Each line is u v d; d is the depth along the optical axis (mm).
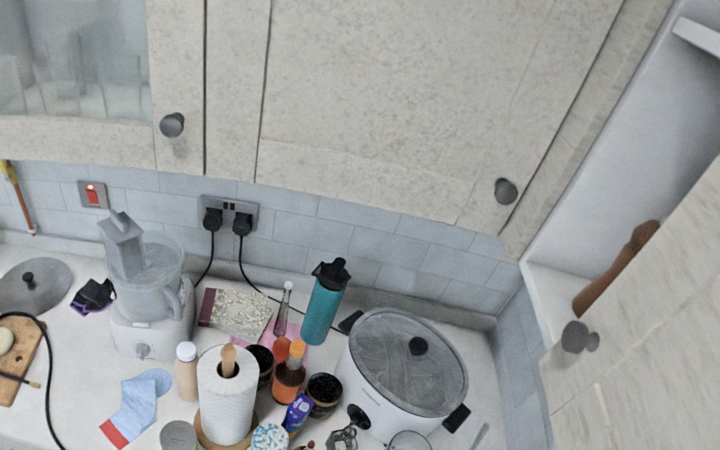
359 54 420
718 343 208
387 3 366
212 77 467
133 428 914
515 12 337
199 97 492
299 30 410
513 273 993
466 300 1107
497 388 1056
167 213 1061
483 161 490
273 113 502
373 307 1189
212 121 518
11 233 1192
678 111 309
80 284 1156
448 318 1162
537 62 367
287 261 1127
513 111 421
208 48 437
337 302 953
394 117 474
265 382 954
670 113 314
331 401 972
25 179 1026
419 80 428
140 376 994
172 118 492
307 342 1081
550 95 391
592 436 322
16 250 1224
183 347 842
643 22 267
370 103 466
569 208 446
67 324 1069
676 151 342
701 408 215
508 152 464
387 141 502
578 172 413
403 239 992
